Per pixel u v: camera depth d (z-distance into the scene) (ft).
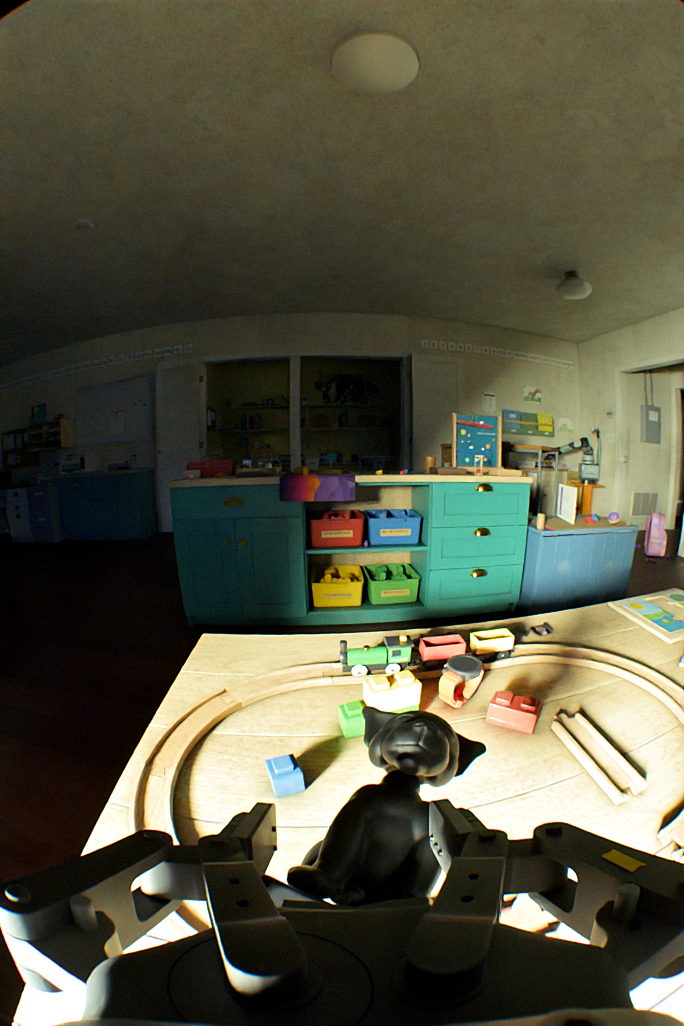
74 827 1.594
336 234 6.862
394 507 6.682
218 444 15.045
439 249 7.403
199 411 12.395
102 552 9.884
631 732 1.012
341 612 5.740
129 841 0.181
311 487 5.167
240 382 15.216
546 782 0.895
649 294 7.111
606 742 0.965
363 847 0.324
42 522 10.576
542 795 0.844
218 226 5.993
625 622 1.940
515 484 5.544
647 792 0.703
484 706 1.372
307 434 15.444
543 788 0.873
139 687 3.783
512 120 2.754
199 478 5.232
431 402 12.865
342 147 3.859
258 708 1.390
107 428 12.092
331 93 2.587
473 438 6.436
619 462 11.591
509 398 13.398
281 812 0.859
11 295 5.873
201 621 5.716
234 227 6.148
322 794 0.946
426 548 5.676
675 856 0.417
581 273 7.237
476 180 4.499
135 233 5.456
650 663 1.437
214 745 1.134
